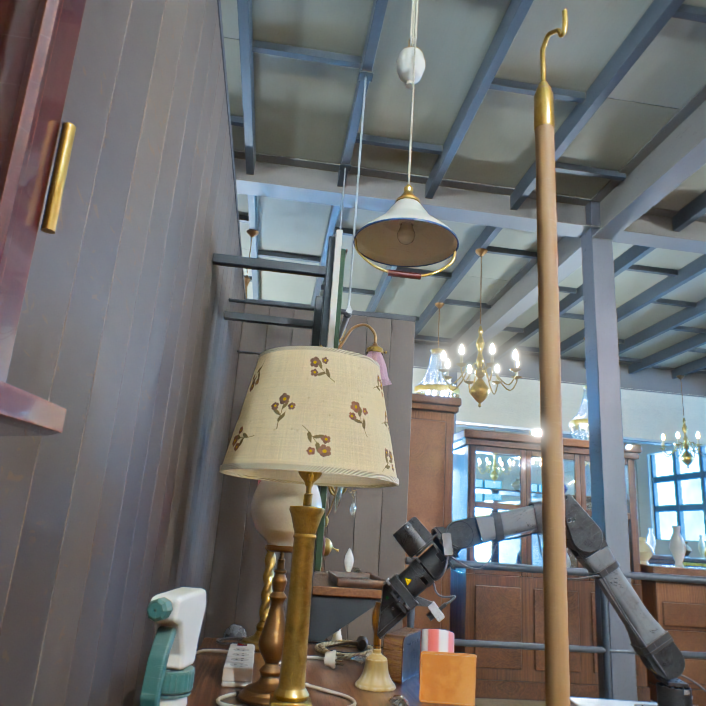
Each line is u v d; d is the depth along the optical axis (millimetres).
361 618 3296
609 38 2888
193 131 1418
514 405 7511
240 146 3918
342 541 3389
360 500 3462
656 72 3073
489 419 7420
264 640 1095
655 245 4357
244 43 2916
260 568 3295
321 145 3849
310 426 866
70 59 271
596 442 3819
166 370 1392
